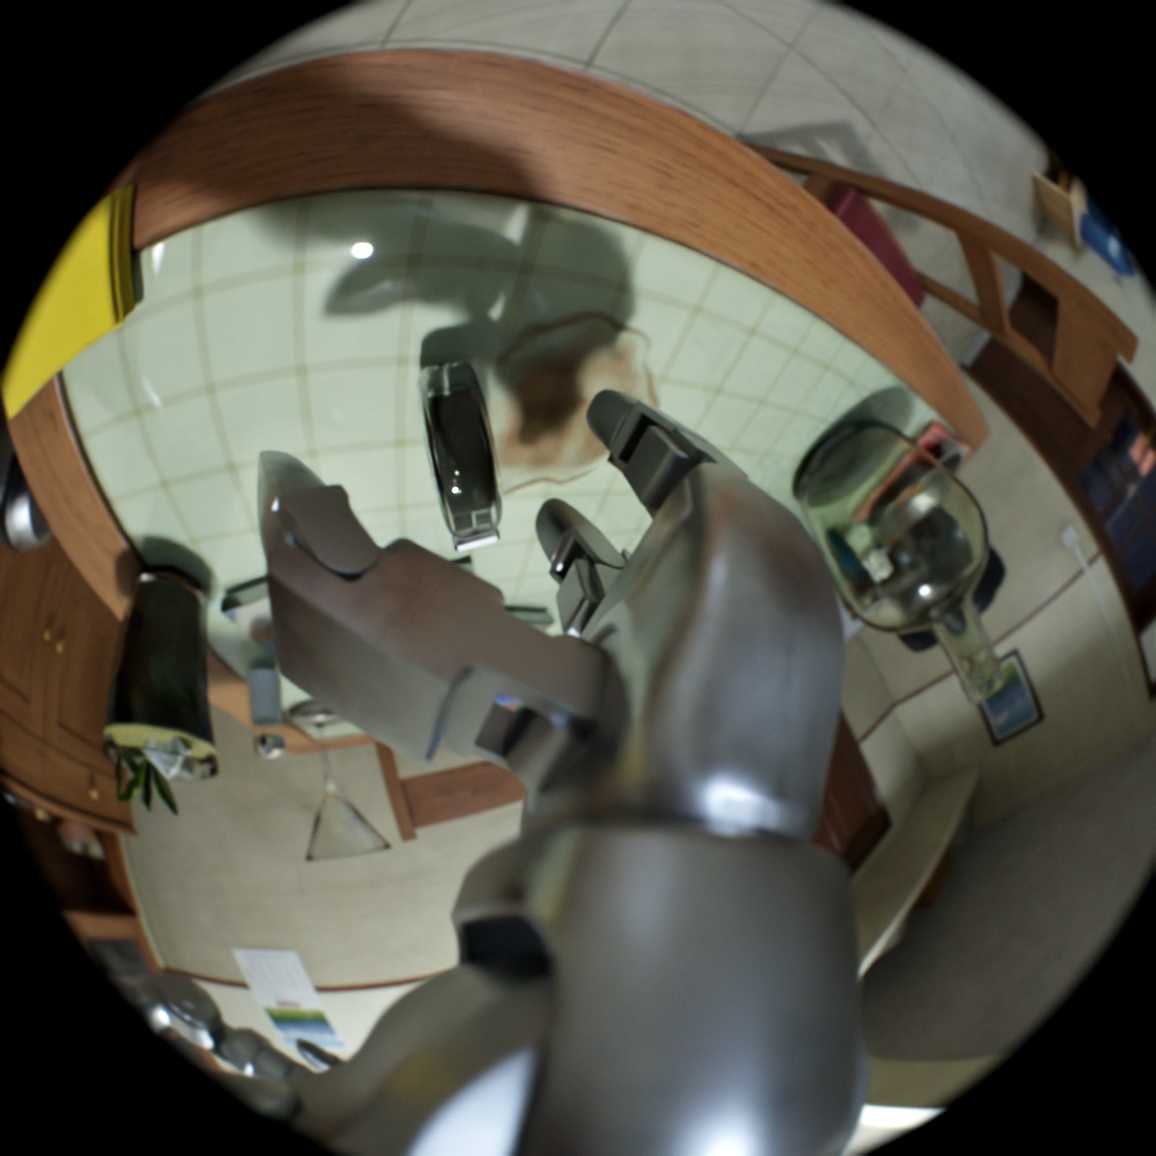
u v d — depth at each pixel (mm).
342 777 1144
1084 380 191
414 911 954
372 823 1093
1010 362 1232
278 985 506
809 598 57
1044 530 1227
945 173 395
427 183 83
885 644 2388
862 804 1753
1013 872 821
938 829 1351
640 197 114
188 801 770
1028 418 1244
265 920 672
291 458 68
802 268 163
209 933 483
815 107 325
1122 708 609
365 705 54
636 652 53
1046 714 1201
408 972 790
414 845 1105
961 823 1410
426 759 59
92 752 346
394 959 805
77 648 388
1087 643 953
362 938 811
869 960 790
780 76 251
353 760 1197
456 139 70
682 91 334
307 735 461
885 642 2387
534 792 69
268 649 247
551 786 60
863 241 374
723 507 67
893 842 1598
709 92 333
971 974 443
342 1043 446
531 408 200
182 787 784
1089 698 894
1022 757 1322
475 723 59
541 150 85
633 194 112
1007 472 1403
